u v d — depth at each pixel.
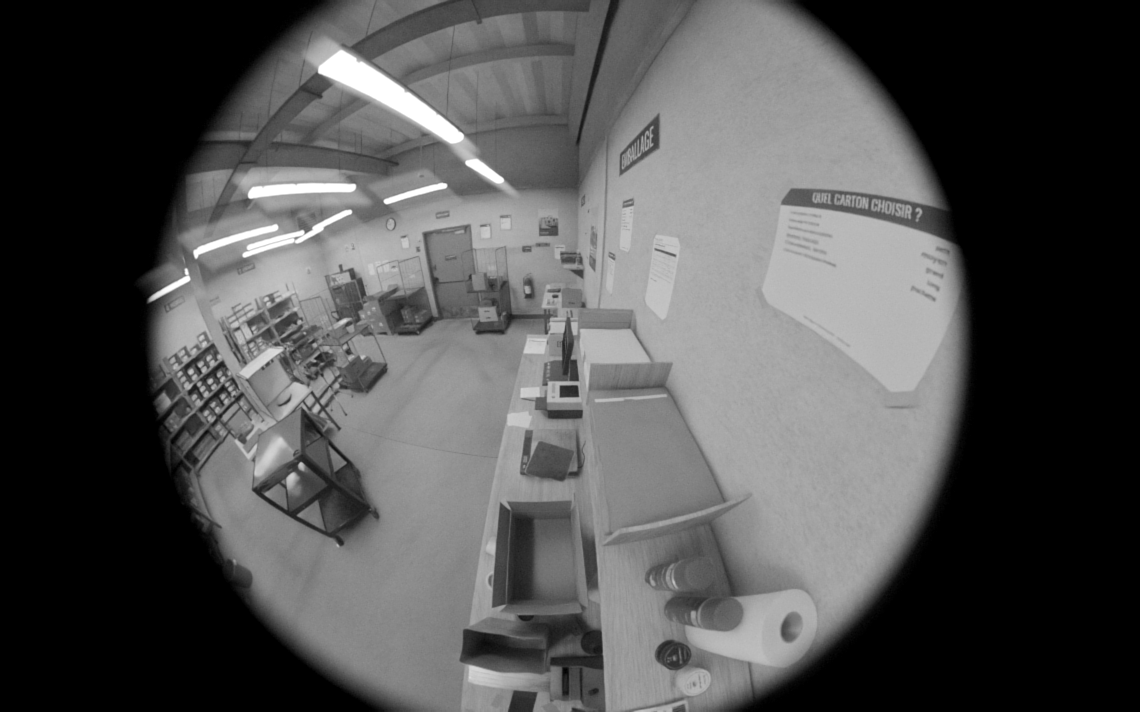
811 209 0.146
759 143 0.191
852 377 0.112
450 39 0.661
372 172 2.608
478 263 4.262
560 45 0.938
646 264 0.845
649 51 0.313
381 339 4.102
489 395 2.775
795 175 0.151
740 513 0.257
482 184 3.418
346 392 2.512
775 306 0.253
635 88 0.571
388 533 1.065
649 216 0.759
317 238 3.376
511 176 3.368
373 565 0.764
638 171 0.789
